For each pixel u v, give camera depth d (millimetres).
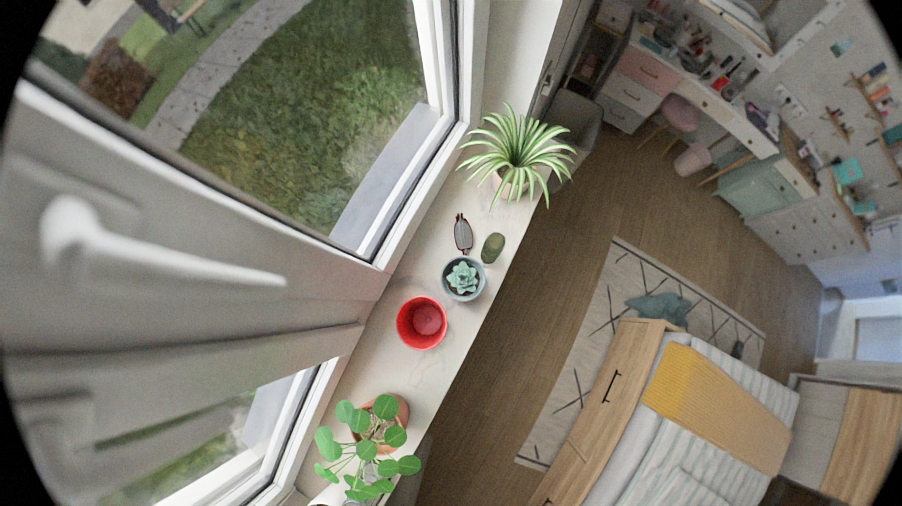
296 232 230
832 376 1006
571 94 1179
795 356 1314
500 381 1367
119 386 71
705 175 1657
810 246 1140
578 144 1478
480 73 432
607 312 1437
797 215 1079
